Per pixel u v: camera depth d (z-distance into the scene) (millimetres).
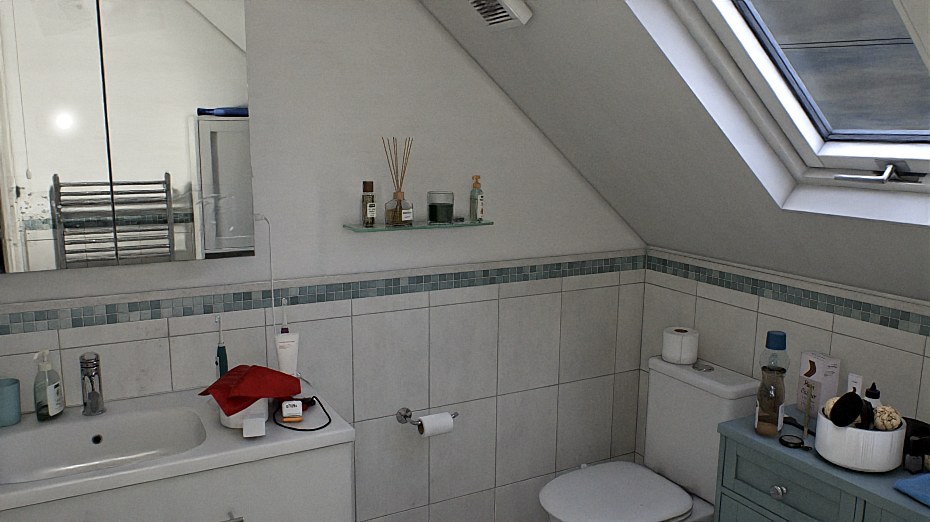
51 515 1444
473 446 2447
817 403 1975
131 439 1795
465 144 2252
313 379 2134
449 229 2275
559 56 1884
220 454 1575
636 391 2766
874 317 1925
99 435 1760
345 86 2042
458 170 2256
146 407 1831
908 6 1105
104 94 1754
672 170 2045
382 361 2232
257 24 1903
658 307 2638
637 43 1623
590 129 2139
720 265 2368
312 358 2122
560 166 2436
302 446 1661
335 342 2148
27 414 1776
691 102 1693
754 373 2285
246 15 1886
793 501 1776
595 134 2147
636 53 1659
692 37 1622
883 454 1634
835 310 2023
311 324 2104
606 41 1692
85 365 1753
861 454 1643
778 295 2184
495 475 2514
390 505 2331
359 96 2066
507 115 2306
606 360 2667
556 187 2442
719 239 2247
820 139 1759
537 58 1965
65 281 1789
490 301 2383
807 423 1843
